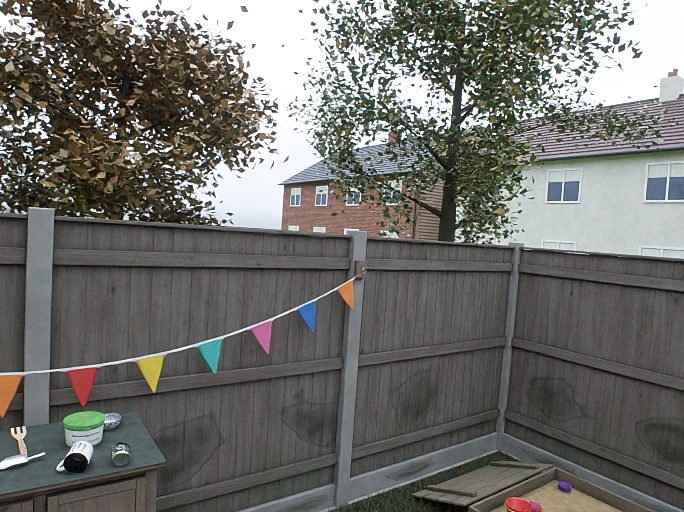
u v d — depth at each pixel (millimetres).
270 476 2797
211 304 2525
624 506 3007
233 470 2677
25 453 1710
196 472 2546
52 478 1588
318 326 2942
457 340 3730
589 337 3538
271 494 2837
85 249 2148
